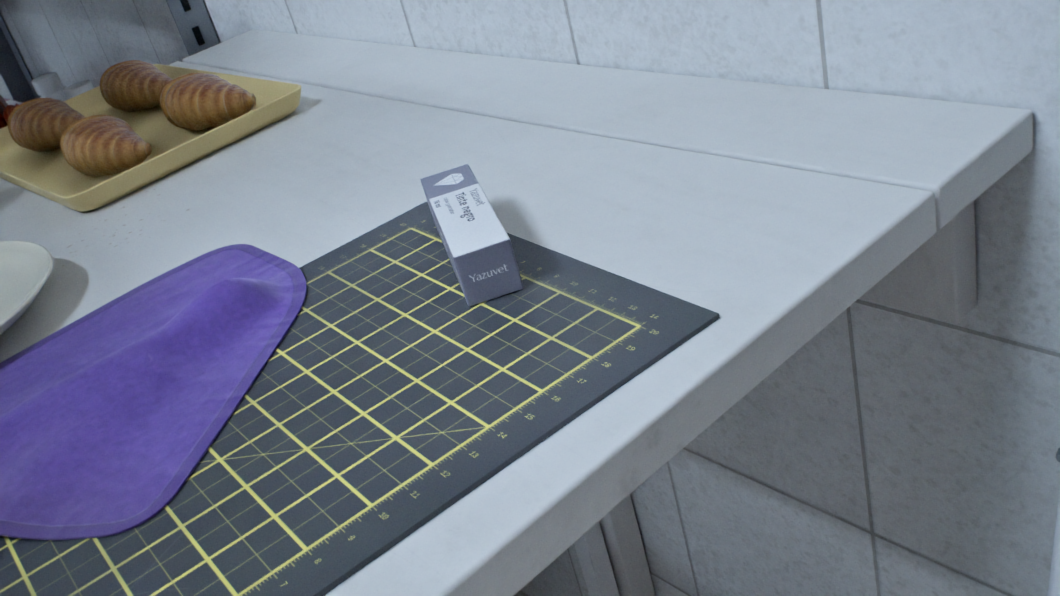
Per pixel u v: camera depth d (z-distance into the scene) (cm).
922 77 52.6
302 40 96.9
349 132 70.6
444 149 63.4
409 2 83.3
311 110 77.1
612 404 37.0
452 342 42.9
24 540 38.3
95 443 41.9
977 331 58.1
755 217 46.3
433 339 43.5
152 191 69.8
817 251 42.5
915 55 52.2
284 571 33.3
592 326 41.3
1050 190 50.5
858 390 67.5
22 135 81.5
